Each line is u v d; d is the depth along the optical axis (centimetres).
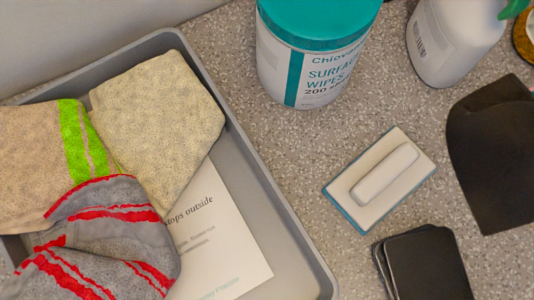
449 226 54.5
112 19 53.6
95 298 46.7
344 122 57.2
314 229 54.1
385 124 57.3
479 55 50.4
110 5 51.4
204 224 53.1
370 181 51.5
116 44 57.9
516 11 42.6
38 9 47.2
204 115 52.5
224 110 53.1
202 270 51.9
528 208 54.8
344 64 47.8
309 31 41.5
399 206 54.9
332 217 54.4
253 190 54.7
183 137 52.4
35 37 50.5
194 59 54.4
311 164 55.9
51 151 50.1
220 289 51.5
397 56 59.4
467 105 57.8
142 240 48.3
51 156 49.8
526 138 53.8
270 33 44.3
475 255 53.8
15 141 50.8
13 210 48.4
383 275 51.2
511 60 59.6
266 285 52.2
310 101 54.6
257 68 56.3
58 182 48.9
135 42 54.7
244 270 52.0
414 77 58.8
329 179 55.5
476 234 54.4
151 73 54.3
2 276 52.2
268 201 54.4
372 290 52.6
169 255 48.1
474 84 58.8
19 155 50.2
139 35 58.5
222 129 56.3
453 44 49.6
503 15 43.5
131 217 47.8
